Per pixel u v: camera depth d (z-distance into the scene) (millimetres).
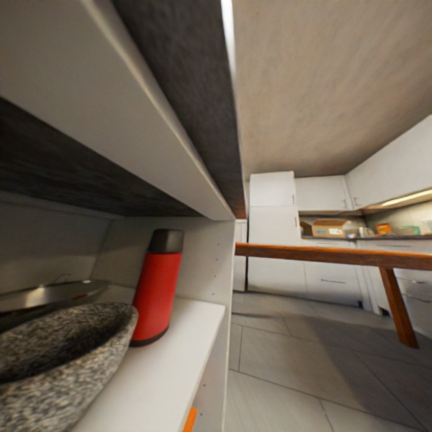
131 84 55
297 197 1771
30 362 134
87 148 116
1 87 58
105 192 236
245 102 1076
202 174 127
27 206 330
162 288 220
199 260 383
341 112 1115
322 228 1411
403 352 659
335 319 924
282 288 1271
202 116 80
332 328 821
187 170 121
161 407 124
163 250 235
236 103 78
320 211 1706
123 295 352
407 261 395
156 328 204
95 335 169
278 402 424
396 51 755
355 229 1505
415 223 1221
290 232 1432
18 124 94
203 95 68
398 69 830
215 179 162
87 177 176
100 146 94
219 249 380
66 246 402
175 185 157
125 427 110
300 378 503
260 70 871
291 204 1536
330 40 728
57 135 102
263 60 822
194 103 73
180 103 73
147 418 116
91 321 173
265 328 786
